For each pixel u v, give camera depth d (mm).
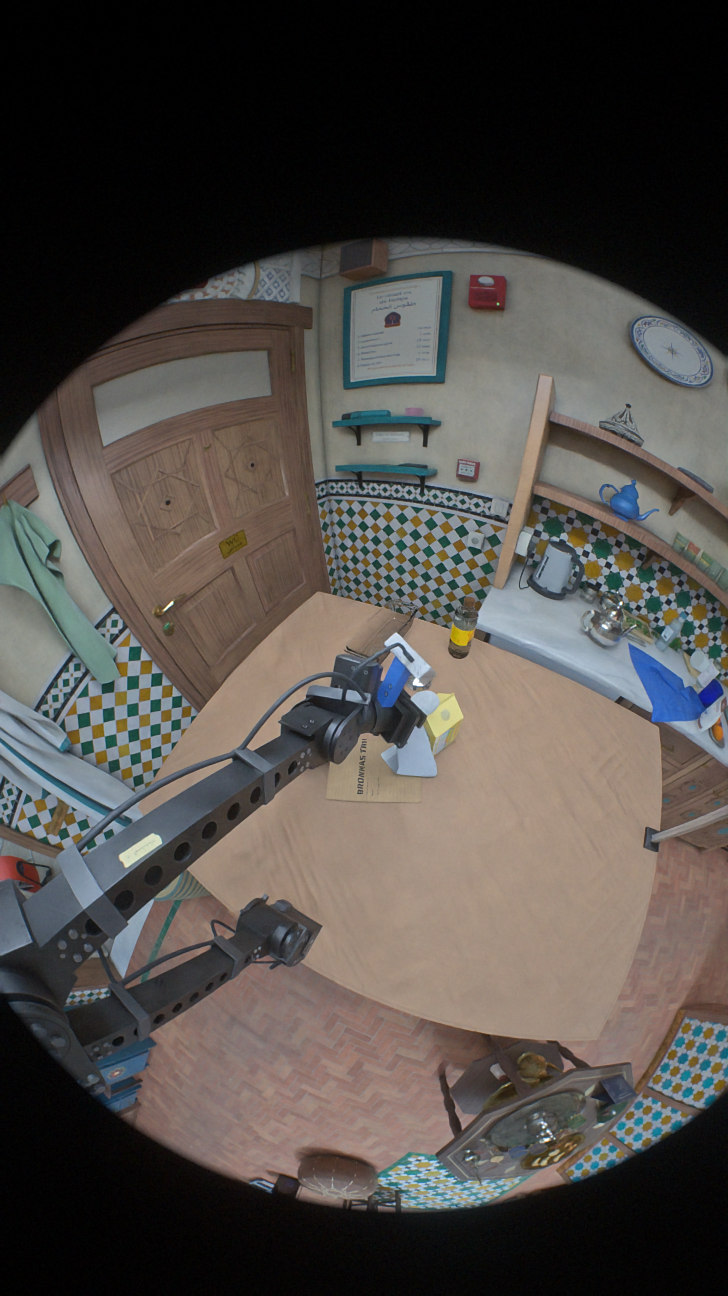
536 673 789
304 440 807
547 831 551
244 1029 685
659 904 1056
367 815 565
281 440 725
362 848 529
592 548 884
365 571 1605
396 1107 465
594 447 526
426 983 386
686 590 723
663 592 813
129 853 91
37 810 326
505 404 535
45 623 283
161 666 822
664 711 711
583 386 318
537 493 684
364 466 916
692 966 712
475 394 538
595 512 627
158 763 958
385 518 1239
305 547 1304
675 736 777
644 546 726
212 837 155
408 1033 794
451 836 548
